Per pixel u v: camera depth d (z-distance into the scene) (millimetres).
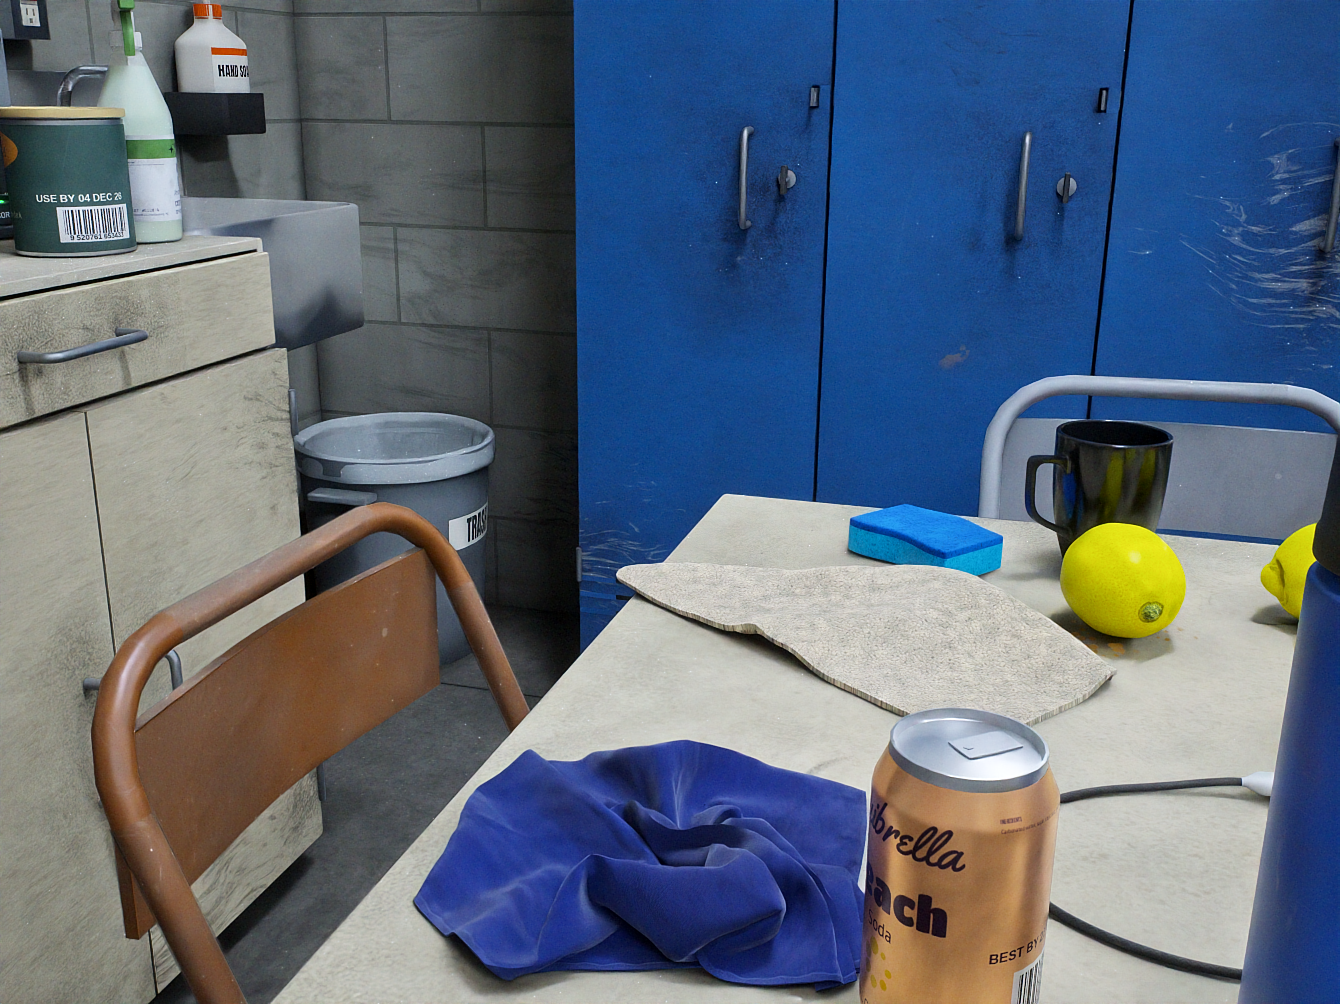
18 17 1903
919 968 465
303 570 885
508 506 2835
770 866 548
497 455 2808
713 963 531
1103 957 550
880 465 2114
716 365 2144
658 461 2219
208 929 722
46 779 1344
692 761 660
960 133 1940
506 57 2561
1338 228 1836
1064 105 1890
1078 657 805
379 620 990
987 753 466
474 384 2777
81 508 1357
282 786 905
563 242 2634
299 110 2711
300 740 921
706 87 2024
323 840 1997
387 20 2607
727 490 2199
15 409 1266
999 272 1979
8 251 1500
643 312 2153
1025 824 447
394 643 1011
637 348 2174
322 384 2879
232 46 2290
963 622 845
